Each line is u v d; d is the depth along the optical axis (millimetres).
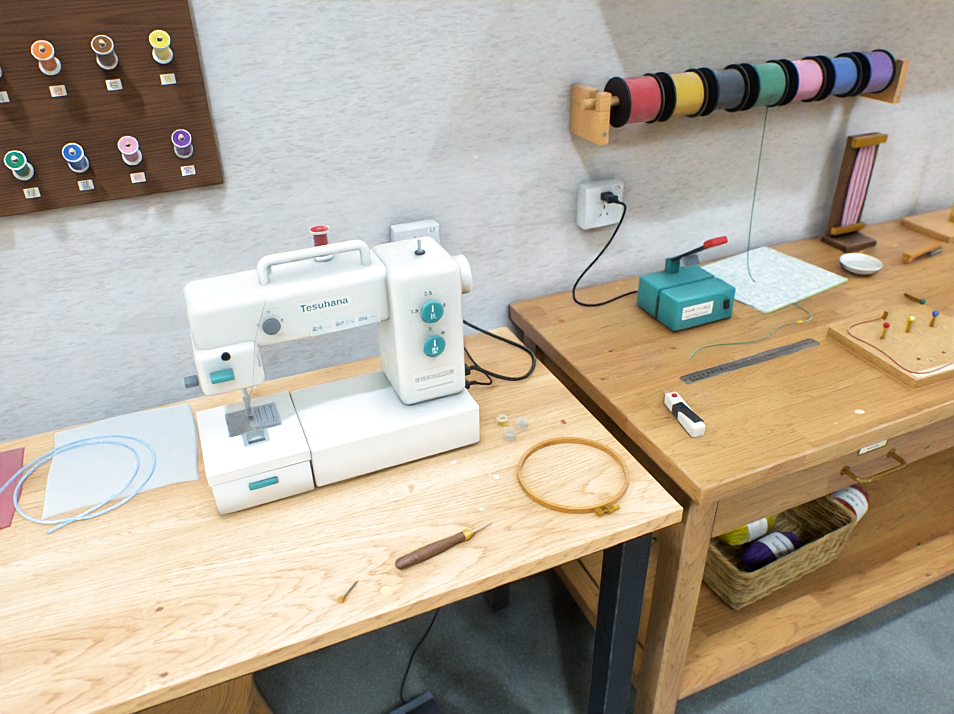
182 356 1309
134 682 793
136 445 1160
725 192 1625
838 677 1591
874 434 1135
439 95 1268
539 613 1768
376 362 1360
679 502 1132
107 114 1070
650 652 1336
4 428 1243
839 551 1647
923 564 1642
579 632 1717
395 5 1170
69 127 1059
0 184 1058
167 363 1304
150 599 892
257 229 1254
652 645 1322
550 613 1767
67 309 1192
